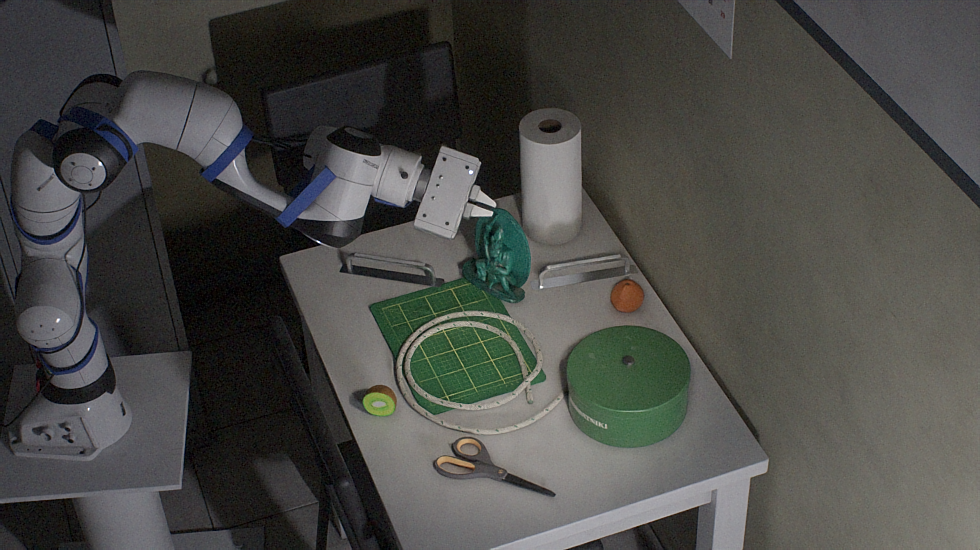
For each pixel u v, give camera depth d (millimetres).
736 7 2224
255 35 3551
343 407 2626
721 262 2529
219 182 2397
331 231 2427
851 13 1916
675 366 2540
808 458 2397
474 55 3613
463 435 2566
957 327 1869
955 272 1841
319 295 2841
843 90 1988
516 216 2987
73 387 2687
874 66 1897
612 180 2930
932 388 1967
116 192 3065
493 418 2592
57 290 2520
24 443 2774
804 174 2159
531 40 3176
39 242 2466
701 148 2484
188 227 3812
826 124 2058
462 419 2594
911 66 1814
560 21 2973
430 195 2520
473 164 2524
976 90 1697
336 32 3622
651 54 2580
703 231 2568
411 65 3296
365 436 2574
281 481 3495
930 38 1758
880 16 1851
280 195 2429
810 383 2320
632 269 2857
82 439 2754
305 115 3259
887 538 2201
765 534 2651
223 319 3909
